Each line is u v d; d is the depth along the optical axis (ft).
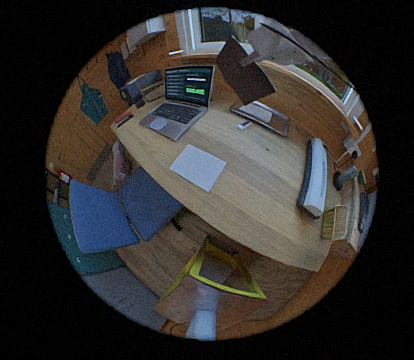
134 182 2.016
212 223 0.895
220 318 0.353
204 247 1.877
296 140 1.233
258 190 0.990
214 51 0.988
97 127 2.841
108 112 2.990
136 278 1.981
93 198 1.055
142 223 1.692
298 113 1.223
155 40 0.717
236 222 0.888
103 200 1.309
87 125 2.139
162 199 1.907
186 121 1.331
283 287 1.673
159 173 1.101
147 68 1.830
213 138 1.248
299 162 1.090
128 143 1.334
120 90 1.702
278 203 0.924
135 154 1.231
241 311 0.408
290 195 0.943
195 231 2.987
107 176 3.871
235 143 1.210
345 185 0.818
